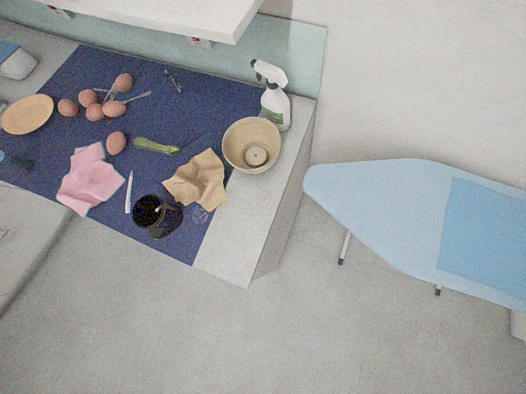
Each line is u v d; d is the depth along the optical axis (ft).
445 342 4.397
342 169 2.655
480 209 2.468
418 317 4.569
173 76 3.015
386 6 1.621
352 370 4.267
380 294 4.746
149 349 4.403
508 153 2.509
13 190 3.958
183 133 2.715
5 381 4.298
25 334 4.526
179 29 1.157
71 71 3.105
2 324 4.600
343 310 4.655
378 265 4.950
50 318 4.606
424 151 3.082
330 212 2.509
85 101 2.711
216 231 2.337
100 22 2.779
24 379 4.292
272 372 4.271
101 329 4.525
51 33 3.463
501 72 1.733
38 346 4.450
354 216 2.475
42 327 4.556
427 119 2.529
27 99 2.893
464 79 1.916
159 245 2.283
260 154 2.559
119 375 4.259
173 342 4.449
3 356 4.423
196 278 4.888
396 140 3.092
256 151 2.572
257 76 2.124
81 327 4.540
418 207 2.495
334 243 5.128
